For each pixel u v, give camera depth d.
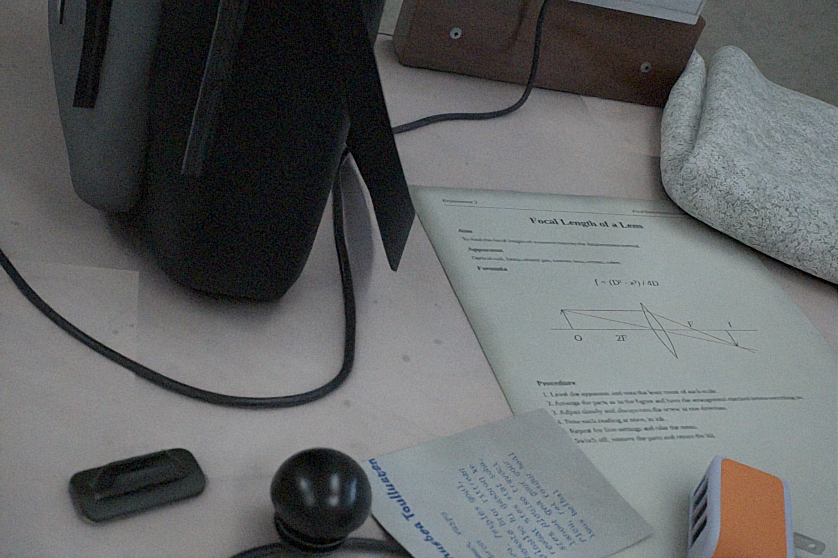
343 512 0.362
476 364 0.493
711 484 0.436
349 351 0.471
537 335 0.522
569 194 0.640
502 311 0.529
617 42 0.731
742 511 0.426
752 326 0.579
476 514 0.420
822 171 0.683
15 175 0.512
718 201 0.624
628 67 0.745
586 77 0.745
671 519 0.447
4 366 0.416
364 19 0.374
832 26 1.643
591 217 0.624
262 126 0.407
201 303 0.476
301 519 0.360
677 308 0.573
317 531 0.361
